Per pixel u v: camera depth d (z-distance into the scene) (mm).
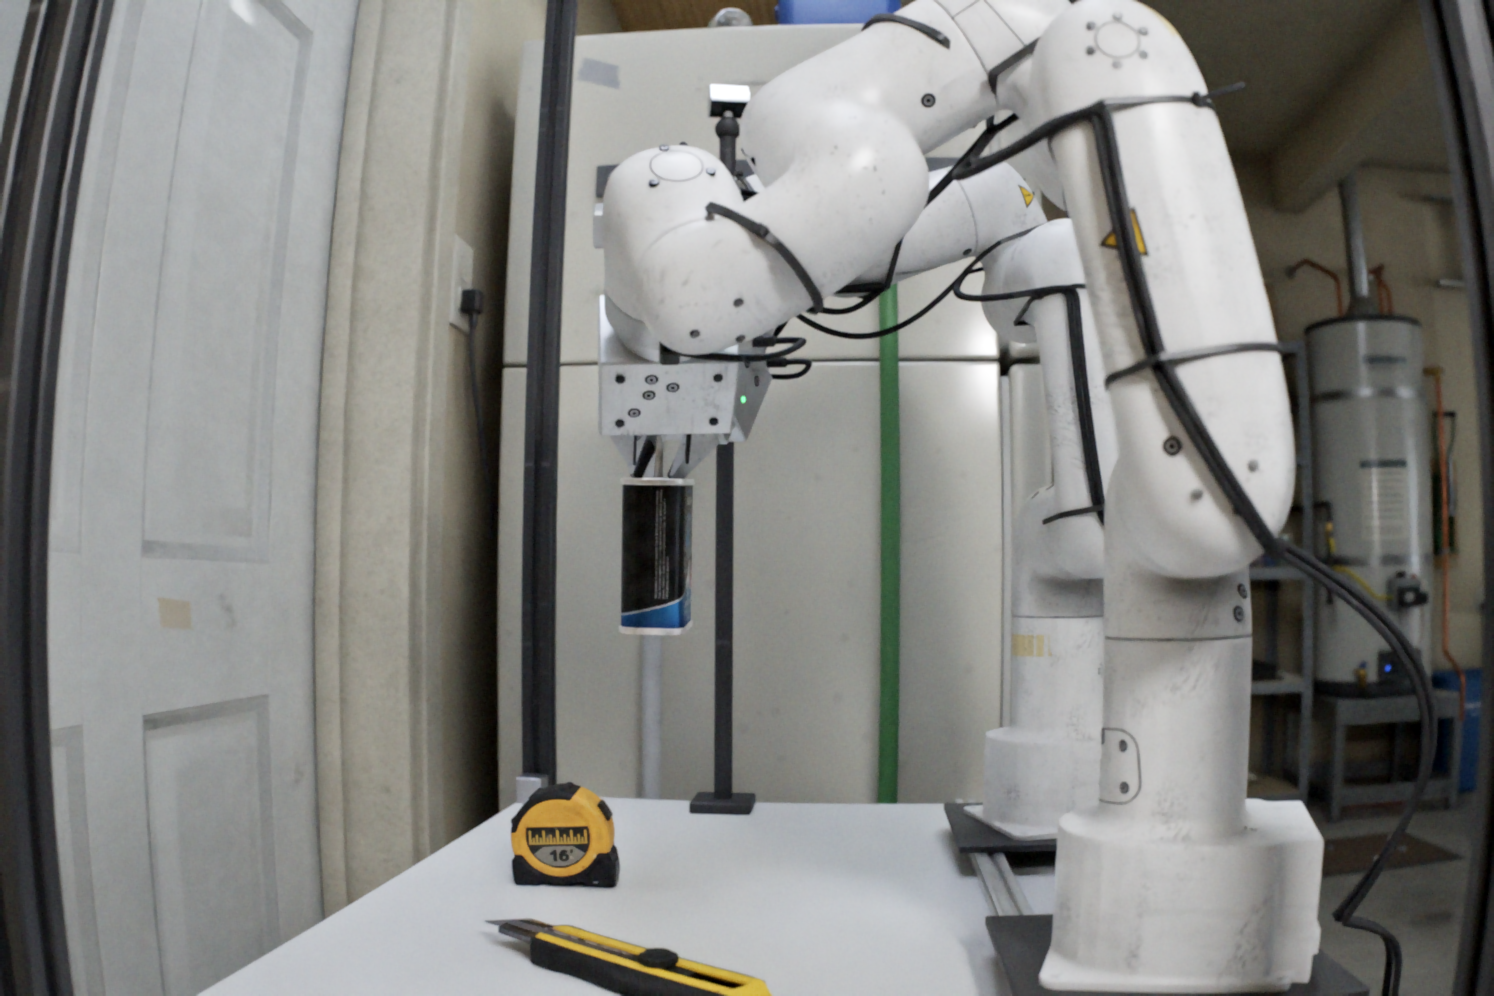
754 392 879
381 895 769
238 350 1107
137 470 924
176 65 943
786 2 1562
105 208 858
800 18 1557
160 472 971
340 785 1257
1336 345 4084
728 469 1161
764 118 612
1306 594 4037
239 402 1112
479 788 1516
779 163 599
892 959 660
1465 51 336
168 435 982
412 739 1274
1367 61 3465
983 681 1380
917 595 1397
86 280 846
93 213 849
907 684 1389
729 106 1189
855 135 577
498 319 1623
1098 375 822
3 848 368
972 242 942
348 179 1313
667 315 598
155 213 935
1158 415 463
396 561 1282
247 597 1124
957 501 1400
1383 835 3496
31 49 394
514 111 1667
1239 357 453
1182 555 475
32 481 397
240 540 1127
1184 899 507
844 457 1419
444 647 1402
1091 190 478
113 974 826
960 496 1400
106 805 850
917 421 1413
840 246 590
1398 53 3208
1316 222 4581
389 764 1265
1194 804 531
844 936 710
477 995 582
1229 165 472
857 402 1422
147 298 931
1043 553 891
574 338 1465
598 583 1437
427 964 628
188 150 993
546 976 622
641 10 2335
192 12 958
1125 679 558
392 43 1336
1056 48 491
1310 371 4257
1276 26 3396
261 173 1134
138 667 917
